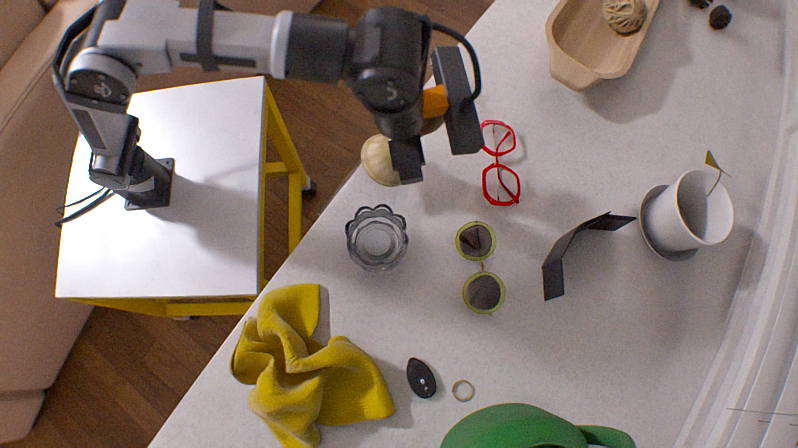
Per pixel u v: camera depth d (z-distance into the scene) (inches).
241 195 26.59
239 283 25.03
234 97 28.65
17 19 25.12
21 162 27.10
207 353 45.81
